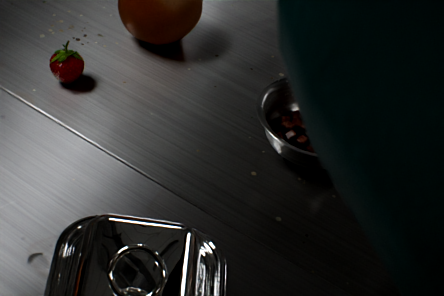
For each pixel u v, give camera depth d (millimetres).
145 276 475
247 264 566
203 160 643
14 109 653
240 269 562
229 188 623
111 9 793
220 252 555
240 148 661
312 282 563
